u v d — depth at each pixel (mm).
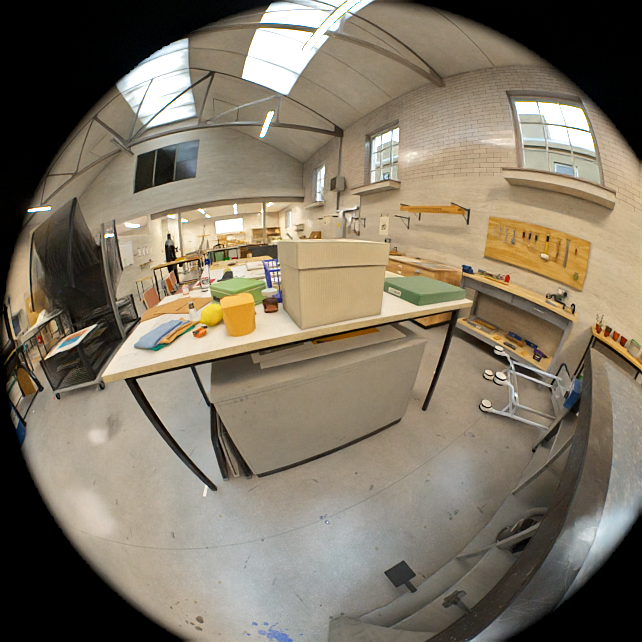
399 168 3226
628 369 720
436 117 1997
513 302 1766
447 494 876
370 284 684
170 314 720
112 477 552
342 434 1087
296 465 1049
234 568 449
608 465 128
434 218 2987
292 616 273
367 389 1000
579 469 181
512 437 1158
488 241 2266
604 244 822
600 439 201
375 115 3067
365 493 926
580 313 1347
